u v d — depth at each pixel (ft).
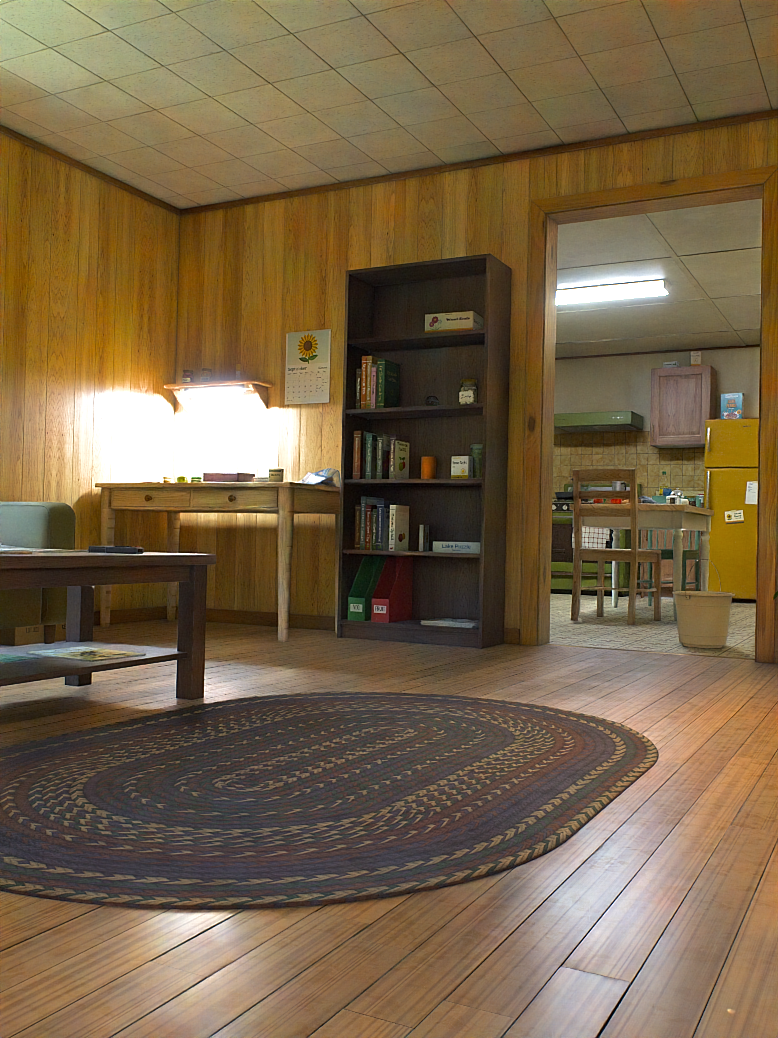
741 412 29.540
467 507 15.766
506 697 10.189
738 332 28.370
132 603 17.734
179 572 9.472
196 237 18.568
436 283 16.124
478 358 15.747
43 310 15.823
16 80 13.501
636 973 3.715
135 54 12.686
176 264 18.693
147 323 17.997
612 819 5.771
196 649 9.611
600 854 5.125
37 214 15.690
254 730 8.050
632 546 19.774
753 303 24.948
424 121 14.524
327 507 16.147
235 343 18.087
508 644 15.379
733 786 6.629
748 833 5.551
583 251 20.821
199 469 18.390
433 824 5.513
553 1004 3.445
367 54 12.548
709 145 14.288
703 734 8.433
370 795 6.098
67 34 12.215
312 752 7.268
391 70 12.961
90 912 4.186
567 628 18.471
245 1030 3.217
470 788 6.332
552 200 15.308
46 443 15.911
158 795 5.982
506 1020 3.322
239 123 14.740
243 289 18.036
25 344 15.507
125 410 17.515
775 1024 3.341
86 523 16.711
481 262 15.071
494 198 15.808
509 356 15.551
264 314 17.806
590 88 13.344
